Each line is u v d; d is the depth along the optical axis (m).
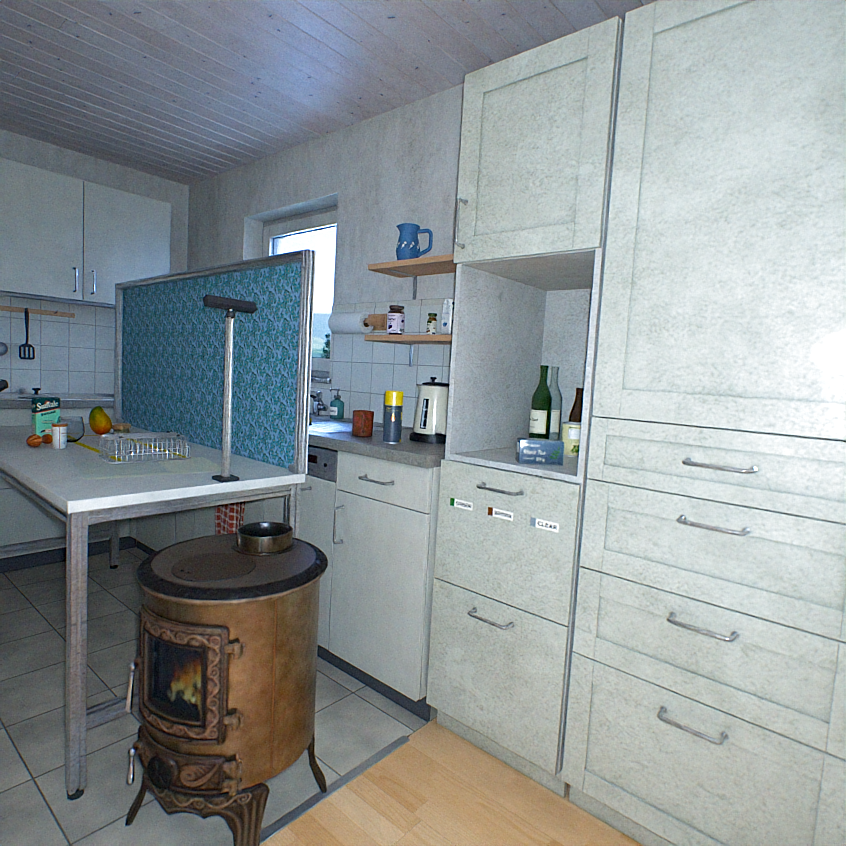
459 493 1.667
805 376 1.100
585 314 1.978
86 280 3.181
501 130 1.549
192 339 2.401
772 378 1.137
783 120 1.114
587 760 1.425
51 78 2.495
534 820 1.454
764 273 1.142
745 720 1.181
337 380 2.894
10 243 2.897
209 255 3.751
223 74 2.370
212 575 1.270
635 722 1.341
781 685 1.140
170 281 2.513
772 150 1.128
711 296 1.208
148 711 1.261
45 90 2.608
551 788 1.559
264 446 2.037
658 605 1.291
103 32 2.112
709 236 1.208
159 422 2.649
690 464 1.199
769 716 1.148
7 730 1.681
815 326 1.088
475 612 1.637
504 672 1.576
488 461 1.619
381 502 1.860
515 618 1.548
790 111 1.106
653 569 1.296
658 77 1.270
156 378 2.661
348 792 1.513
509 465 1.572
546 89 1.456
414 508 1.762
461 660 1.677
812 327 1.091
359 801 1.484
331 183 2.903
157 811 1.413
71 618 1.386
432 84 2.353
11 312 3.207
